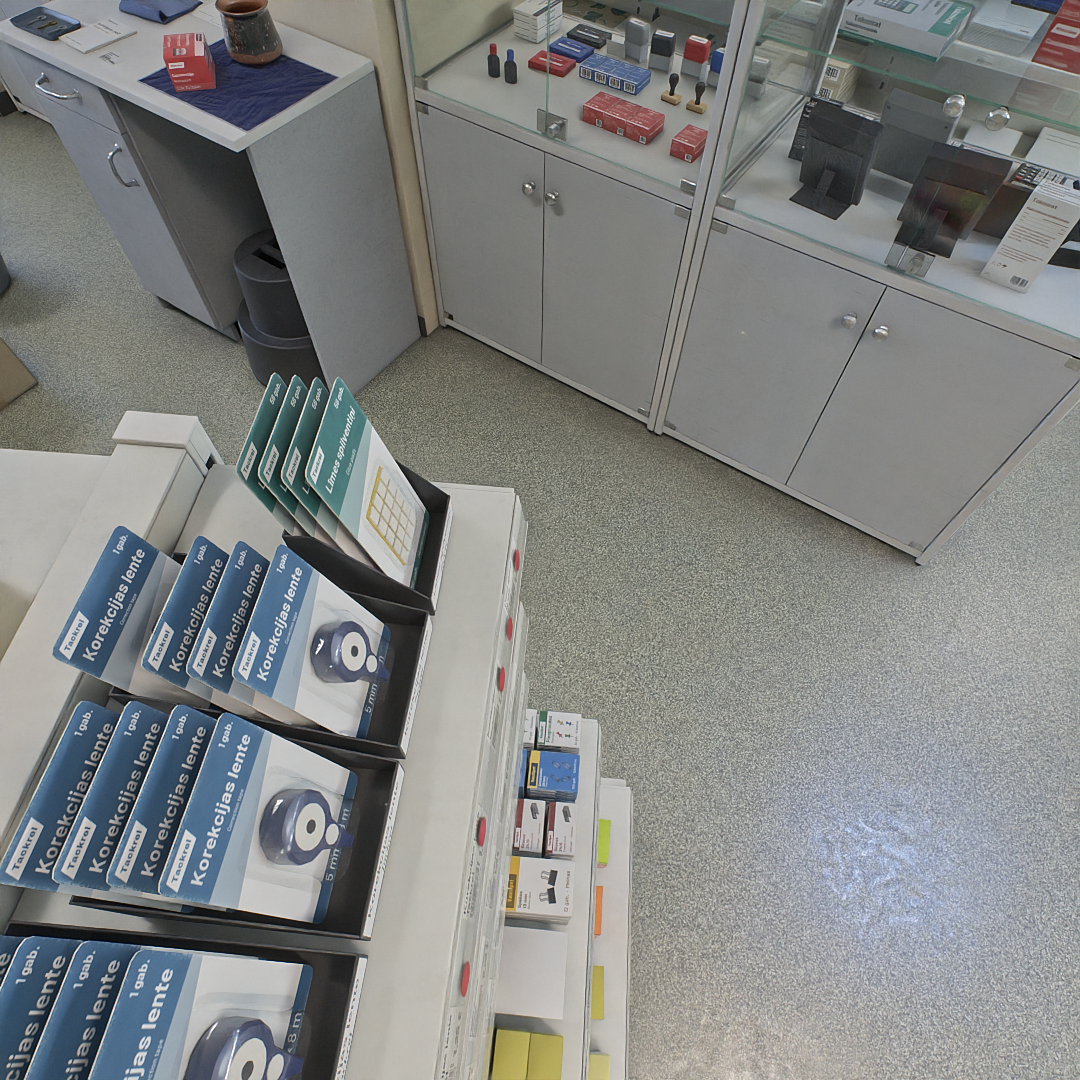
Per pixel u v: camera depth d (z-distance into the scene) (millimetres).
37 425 2278
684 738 1776
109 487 564
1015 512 2163
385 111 1898
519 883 881
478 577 570
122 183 1957
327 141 1786
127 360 2438
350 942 434
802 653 1904
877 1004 1490
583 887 996
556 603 1971
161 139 1937
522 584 2001
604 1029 1250
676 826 1666
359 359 2304
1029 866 1637
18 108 3206
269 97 1674
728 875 1613
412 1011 416
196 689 430
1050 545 2102
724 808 1689
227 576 431
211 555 451
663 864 1622
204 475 618
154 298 2606
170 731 380
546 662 1878
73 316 2547
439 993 421
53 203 2891
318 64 1763
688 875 1611
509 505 608
